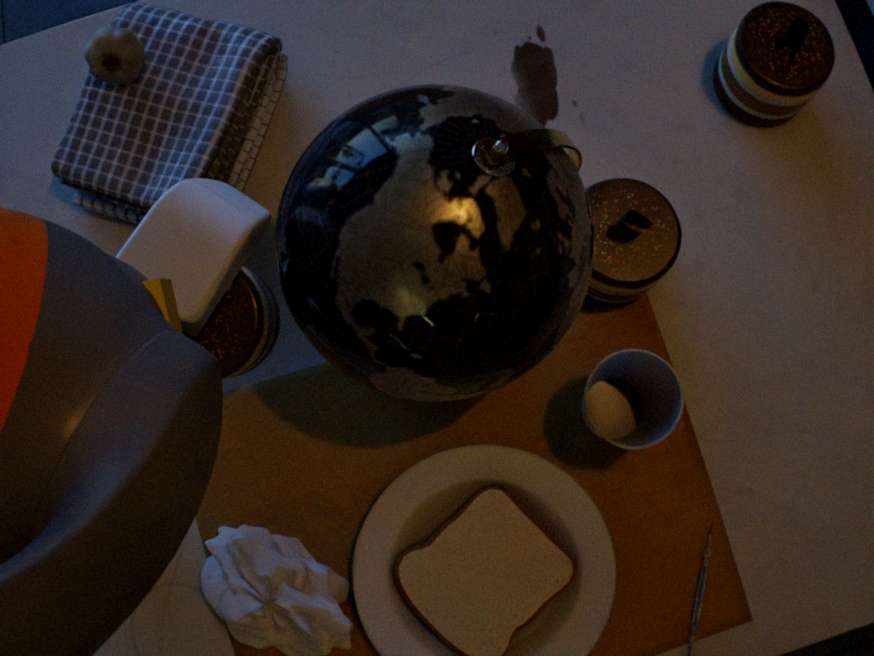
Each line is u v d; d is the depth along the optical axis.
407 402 0.678
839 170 0.695
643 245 0.614
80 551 0.223
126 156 0.661
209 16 0.747
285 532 0.664
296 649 0.630
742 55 0.639
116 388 0.255
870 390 0.662
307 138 0.721
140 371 0.262
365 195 0.451
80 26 0.753
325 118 0.723
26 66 0.748
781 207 0.692
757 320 0.676
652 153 0.705
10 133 0.737
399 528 0.645
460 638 0.623
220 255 0.433
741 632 0.634
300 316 0.503
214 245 0.433
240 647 0.649
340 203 0.458
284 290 0.511
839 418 0.659
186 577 0.661
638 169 0.703
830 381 0.665
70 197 0.722
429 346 0.465
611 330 0.680
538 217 0.458
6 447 0.237
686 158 0.703
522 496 0.649
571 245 0.476
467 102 0.478
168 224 0.434
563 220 0.471
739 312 0.678
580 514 0.639
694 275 0.685
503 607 0.625
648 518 0.653
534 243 0.457
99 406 0.250
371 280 0.453
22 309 0.243
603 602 0.626
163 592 0.660
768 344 0.672
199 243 0.433
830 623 0.631
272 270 0.702
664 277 0.686
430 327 0.457
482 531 0.635
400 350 0.469
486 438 0.669
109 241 0.713
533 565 0.629
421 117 0.464
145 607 0.658
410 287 0.448
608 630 0.639
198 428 0.273
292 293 0.498
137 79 0.664
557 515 0.643
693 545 0.648
